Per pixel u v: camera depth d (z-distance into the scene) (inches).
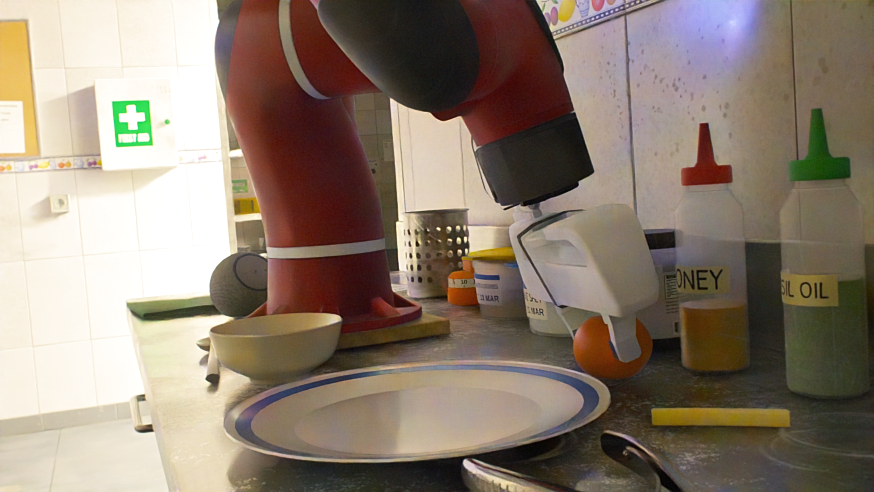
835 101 29.09
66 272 166.09
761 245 31.46
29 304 164.10
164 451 25.15
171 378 33.77
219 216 175.47
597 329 27.89
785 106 31.21
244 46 35.01
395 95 23.28
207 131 174.04
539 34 26.50
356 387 28.26
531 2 26.46
